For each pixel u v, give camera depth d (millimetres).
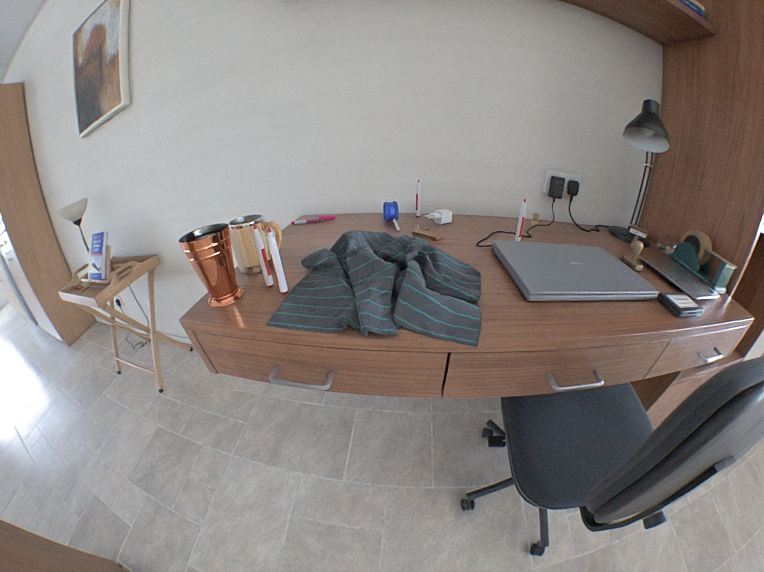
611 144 629
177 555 385
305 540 558
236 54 568
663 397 583
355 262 424
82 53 372
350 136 723
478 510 645
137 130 680
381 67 605
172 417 888
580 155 672
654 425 745
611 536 429
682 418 126
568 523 531
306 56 588
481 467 786
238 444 843
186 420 892
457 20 506
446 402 1060
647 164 568
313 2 486
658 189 618
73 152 683
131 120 652
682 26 221
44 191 794
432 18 510
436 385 371
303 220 771
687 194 486
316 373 379
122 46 431
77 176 765
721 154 314
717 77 225
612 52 456
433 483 750
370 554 534
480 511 641
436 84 622
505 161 723
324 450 865
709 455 105
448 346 322
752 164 216
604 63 487
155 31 456
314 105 673
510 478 658
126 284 804
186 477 663
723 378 105
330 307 383
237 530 541
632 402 485
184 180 810
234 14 483
